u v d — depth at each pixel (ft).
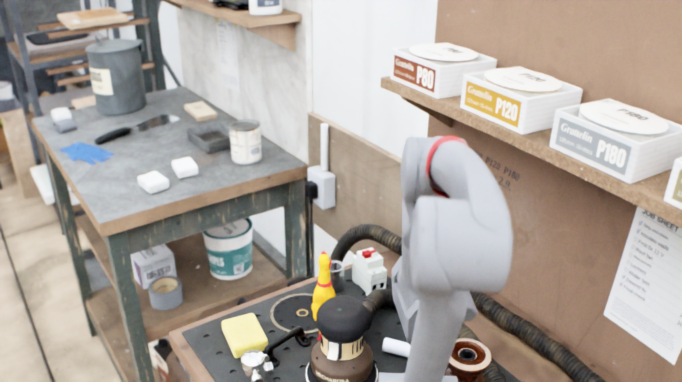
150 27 7.810
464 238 1.423
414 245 1.467
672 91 2.569
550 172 3.317
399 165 4.453
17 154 11.415
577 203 3.230
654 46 2.568
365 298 3.621
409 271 2.567
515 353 3.534
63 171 5.582
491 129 2.959
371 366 3.237
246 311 3.770
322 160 5.218
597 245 3.207
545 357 3.490
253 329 3.506
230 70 6.346
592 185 3.109
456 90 3.270
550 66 3.076
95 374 7.820
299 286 4.022
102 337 7.548
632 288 3.099
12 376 7.745
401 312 2.866
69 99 10.630
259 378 3.126
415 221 1.469
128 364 7.054
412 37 5.602
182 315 5.845
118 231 4.791
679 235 2.772
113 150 5.887
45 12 11.227
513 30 3.193
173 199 4.994
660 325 3.020
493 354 3.522
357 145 4.822
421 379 2.172
